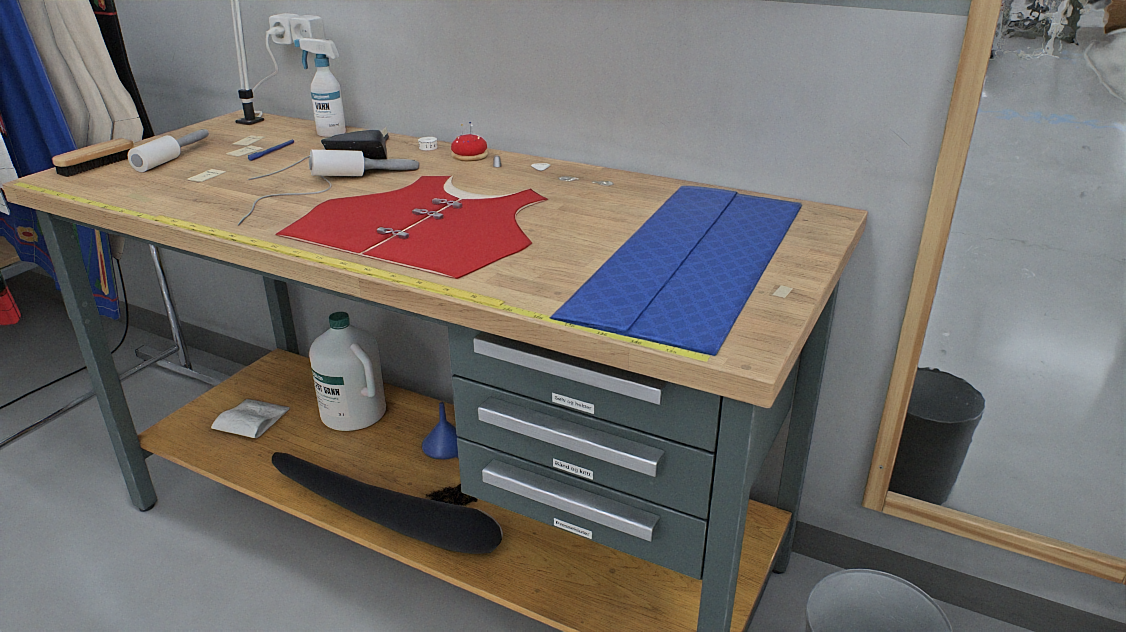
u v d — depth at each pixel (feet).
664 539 4.143
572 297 3.939
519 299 3.943
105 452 7.628
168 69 7.521
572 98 5.703
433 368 7.564
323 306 7.923
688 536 4.057
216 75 7.257
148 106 7.883
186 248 4.768
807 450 5.724
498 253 4.394
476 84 6.022
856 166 4.993
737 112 5.197
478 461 4.556
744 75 5.075
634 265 4.236
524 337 3.821
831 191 5.132
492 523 5.428
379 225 4.732
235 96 7.257
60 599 6.058
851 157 4.984
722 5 4.953
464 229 4.675
